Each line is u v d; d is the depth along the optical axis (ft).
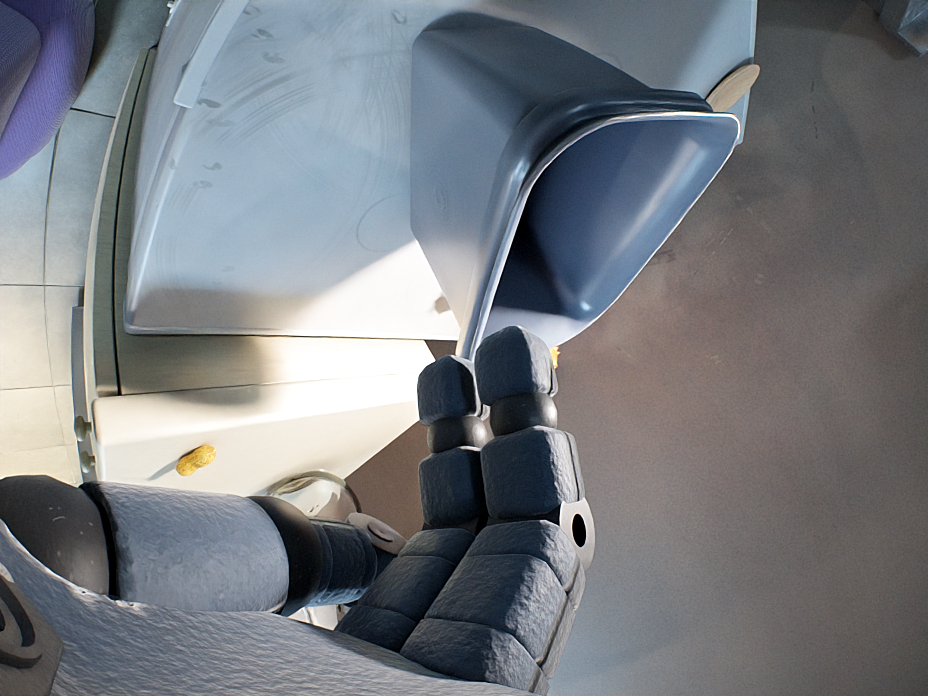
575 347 2.196
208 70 0.376
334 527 0.227
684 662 1.802
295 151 0.598
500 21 0.527
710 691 1.677
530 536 0.191
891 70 0.864
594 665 2.155
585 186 0.712
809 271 1.422
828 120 1.207
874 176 1.114
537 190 0.843
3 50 0.466
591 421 2.162
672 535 1.897
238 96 0.440
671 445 1.903
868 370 1.263
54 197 1.814
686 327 1.830
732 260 1.658
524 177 0.368
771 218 1.507
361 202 0.810
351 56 0.482
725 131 0.409
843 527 1.324
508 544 0.193
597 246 0.790
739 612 1.638
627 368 2.029
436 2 0.449
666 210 0.605
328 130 0.596
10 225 1.627
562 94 0.312
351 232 0.881
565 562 0.186
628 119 0.296
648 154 0.551
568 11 0.544
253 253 0.758
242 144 0.521
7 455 3.292
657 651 1.911
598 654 2.141
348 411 1.223
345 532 0.232
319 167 0.661
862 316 1.268
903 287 1.106
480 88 0.405
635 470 2.022
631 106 0.331
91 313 0.739
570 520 0.213
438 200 0.686
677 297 1.846
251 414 0.918
